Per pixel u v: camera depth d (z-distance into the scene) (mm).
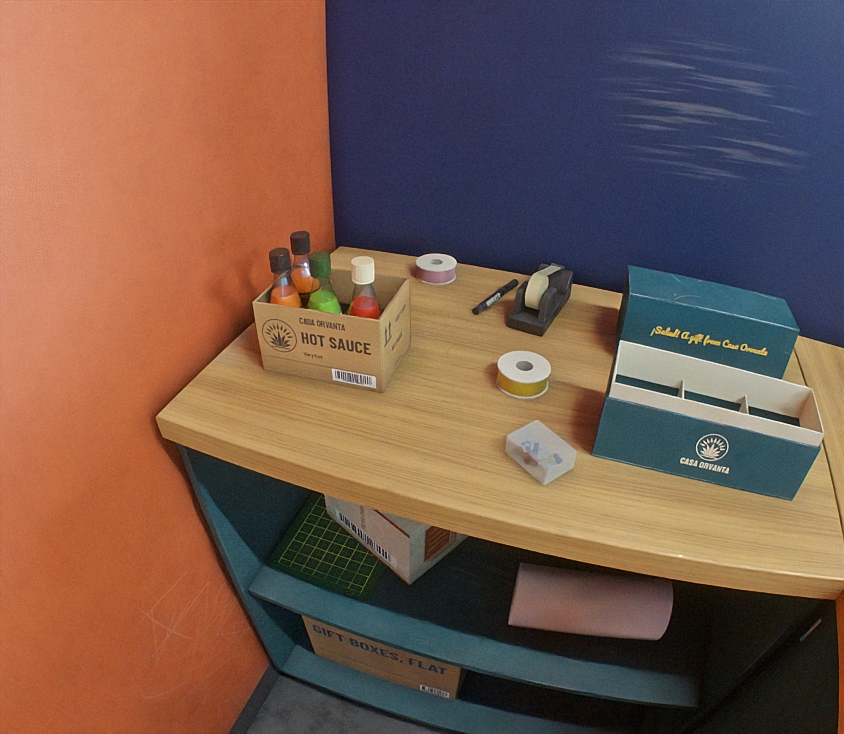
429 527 963
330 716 1201
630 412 599
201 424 697
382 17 860
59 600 571
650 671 836
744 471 577
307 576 1027
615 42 759
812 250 811
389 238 1119
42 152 452
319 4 856
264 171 864
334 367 750
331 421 706
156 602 782
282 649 1194
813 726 417
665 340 772
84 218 540
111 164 556
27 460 515
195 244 749
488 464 646
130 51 517
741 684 694
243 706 1112
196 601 896
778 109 706
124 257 620
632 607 846
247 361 811
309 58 887
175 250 711
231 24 668
